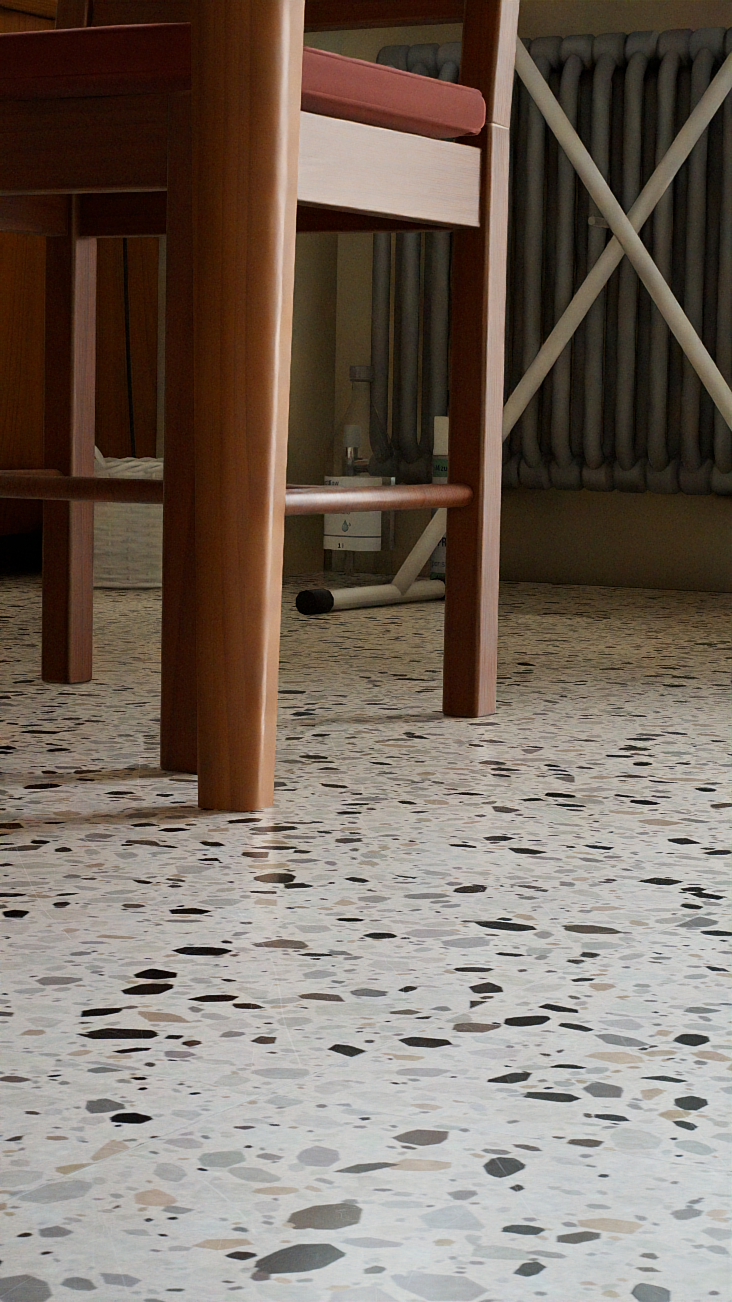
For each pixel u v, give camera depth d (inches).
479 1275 28.27
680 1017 40.55
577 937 46.58
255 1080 36.27
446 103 74.94
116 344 143.45
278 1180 31.60
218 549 59.93
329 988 42.10
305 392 146.57
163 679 66.46
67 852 54.36
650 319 137.27
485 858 54.61
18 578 138.41
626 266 134.86
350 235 148.21
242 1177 31.69
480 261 78.25
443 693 79.86
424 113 74.00
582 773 67.77
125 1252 28.81
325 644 103.29
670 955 45.18
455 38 144.17
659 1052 38.30
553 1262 28.75
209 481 59.89
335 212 80.82
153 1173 31.79
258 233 58.82
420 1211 30.48
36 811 59.73
